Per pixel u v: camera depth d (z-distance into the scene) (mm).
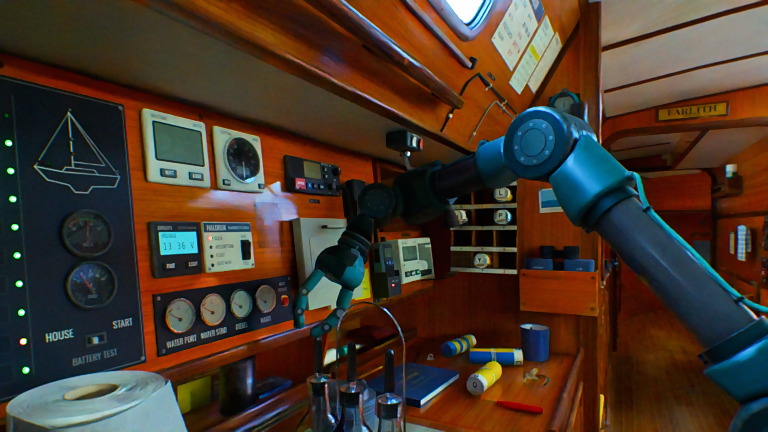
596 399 1289
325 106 744
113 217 585
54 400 375
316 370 589
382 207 823
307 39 544
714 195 3591
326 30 561
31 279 496
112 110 601
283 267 868
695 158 3472
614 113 2560
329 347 1409
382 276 1140
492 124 1207
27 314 489
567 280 1244
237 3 448
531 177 651
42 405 365
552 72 1336
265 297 810
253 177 808
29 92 516
